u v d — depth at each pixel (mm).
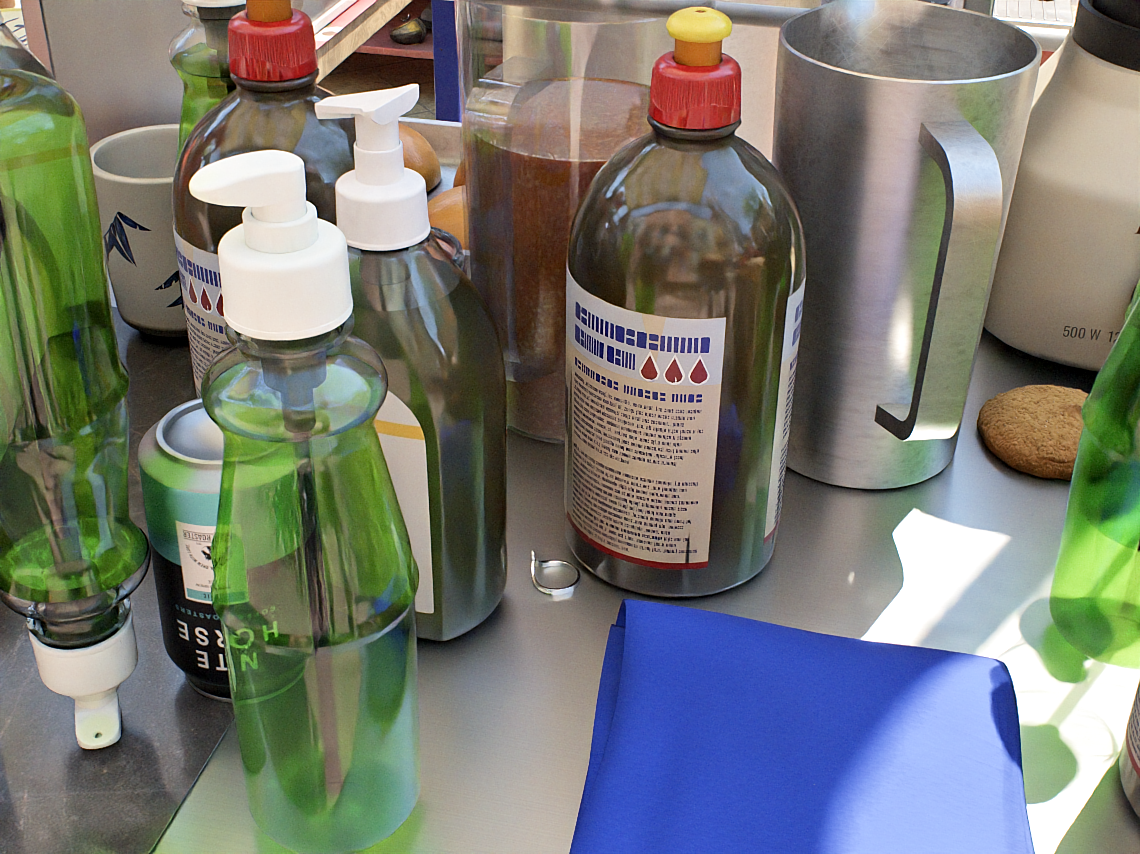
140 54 902
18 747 524
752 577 613
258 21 549
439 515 536
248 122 556
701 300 525
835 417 648
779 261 533
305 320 387
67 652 501
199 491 486
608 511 584
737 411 554
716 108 519
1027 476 678
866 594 604
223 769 518
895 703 514
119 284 746
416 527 541
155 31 916
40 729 531
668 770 509
